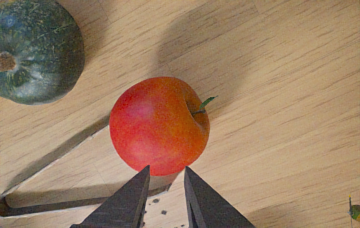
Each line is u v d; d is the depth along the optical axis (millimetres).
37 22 237
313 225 279
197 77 267
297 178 271
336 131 255
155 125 220
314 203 274
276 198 280
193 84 269
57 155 317
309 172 268
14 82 249
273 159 272
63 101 300
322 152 261
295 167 269
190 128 225
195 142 228
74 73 257
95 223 153
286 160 269
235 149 276
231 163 281
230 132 273
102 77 285
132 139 225
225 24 251
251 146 273
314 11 236
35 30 235
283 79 253
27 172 331
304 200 275
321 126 256
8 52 242
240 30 250
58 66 245
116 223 154
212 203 172
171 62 268
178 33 261
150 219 314
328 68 244
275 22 243
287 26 242
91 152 308
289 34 243
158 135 220
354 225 272
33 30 235
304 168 268
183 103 228
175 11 257
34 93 251
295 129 261
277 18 242
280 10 240
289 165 270
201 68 264
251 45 251
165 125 220
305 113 256
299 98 254
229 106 268
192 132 225
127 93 237
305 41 242
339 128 254
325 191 269
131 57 275
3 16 236
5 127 322
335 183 266
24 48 237
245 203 288
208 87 267
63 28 245
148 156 226
